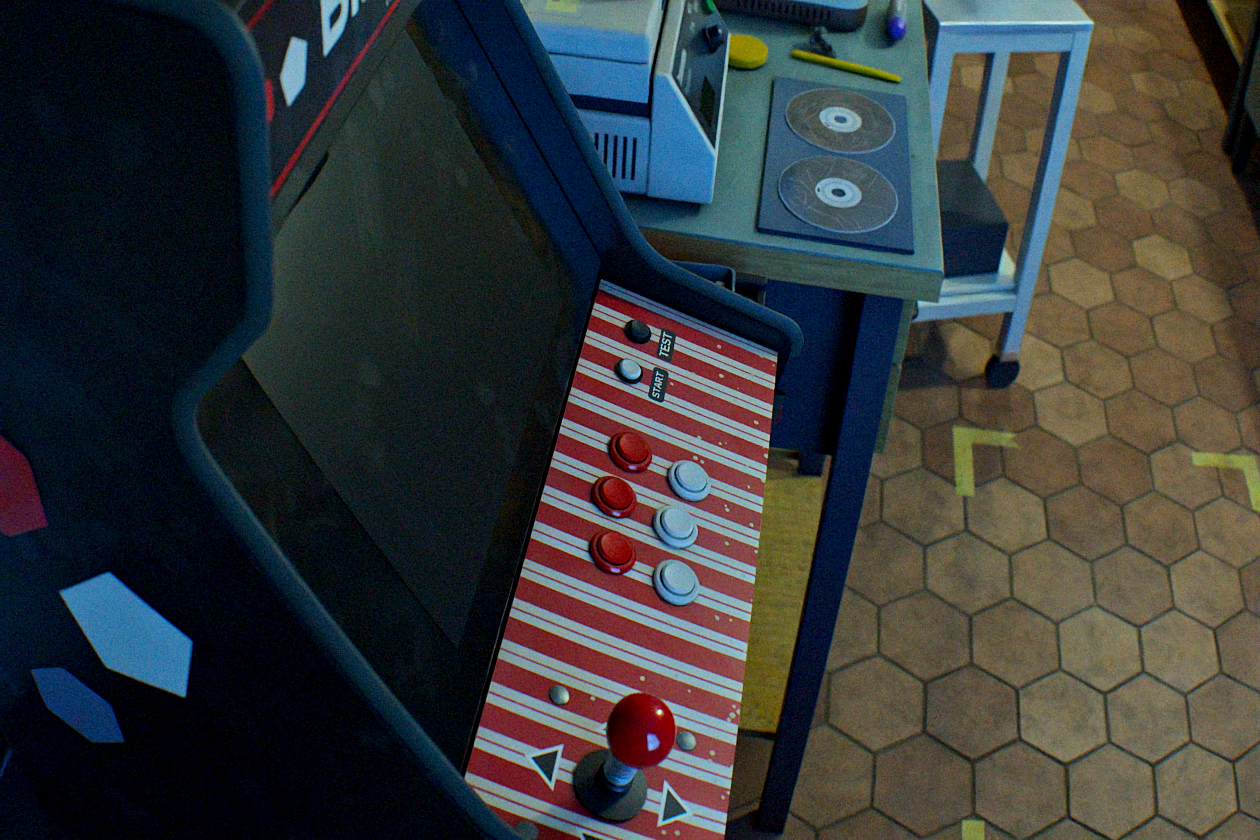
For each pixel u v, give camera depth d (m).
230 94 0.355
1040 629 1.914
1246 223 2.914
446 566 0.602
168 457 0.430
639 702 0.552
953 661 1.865
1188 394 2.393
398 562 0.569
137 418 0.424
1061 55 2.095
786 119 1.322
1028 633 1.908
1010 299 2.290
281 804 0.532
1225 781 1.627
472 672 0.589
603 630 0.659
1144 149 3.172
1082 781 1.662
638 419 0.793
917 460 2.234
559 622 0.653
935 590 1.985
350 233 0.626
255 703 0.493
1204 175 3.086
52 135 0.374
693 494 0.755
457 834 0.513
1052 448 2.266
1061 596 1.971
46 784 0.593
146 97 0.361
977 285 2.289
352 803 0.517
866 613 1.945
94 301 0.402
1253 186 3.057
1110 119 3.288
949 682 1.830
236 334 0.401
